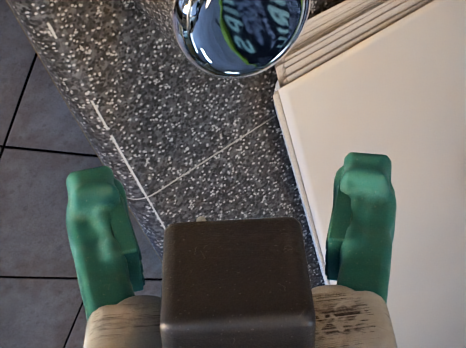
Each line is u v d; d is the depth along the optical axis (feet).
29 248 5.761
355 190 0.895
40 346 6.354
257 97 1.934
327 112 1.987
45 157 5.404
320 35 1.874
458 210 2.502
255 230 0.660
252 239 0.651
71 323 6.377
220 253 0.639
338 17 1.881
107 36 1.649
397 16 1.935
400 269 2.524
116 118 1.773
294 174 2.129
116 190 0.897
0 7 4.664
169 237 0.658
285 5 1.437
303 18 1.472
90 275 0.817
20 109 5.110
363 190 0.893
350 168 0.901
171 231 0.664
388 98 2.064
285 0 1.431
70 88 1.698
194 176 1.977
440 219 2.479
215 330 0.584
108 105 1.744
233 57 1.437
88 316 0.777
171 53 1.748
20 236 5.663
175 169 1.935
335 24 1.887
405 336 2.777
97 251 0.845
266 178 2.099
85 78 1.681
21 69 4.958
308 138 2.006
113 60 1.688
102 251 0.843
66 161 5.505
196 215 2.053
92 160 5.606
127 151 1.839
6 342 6.155
